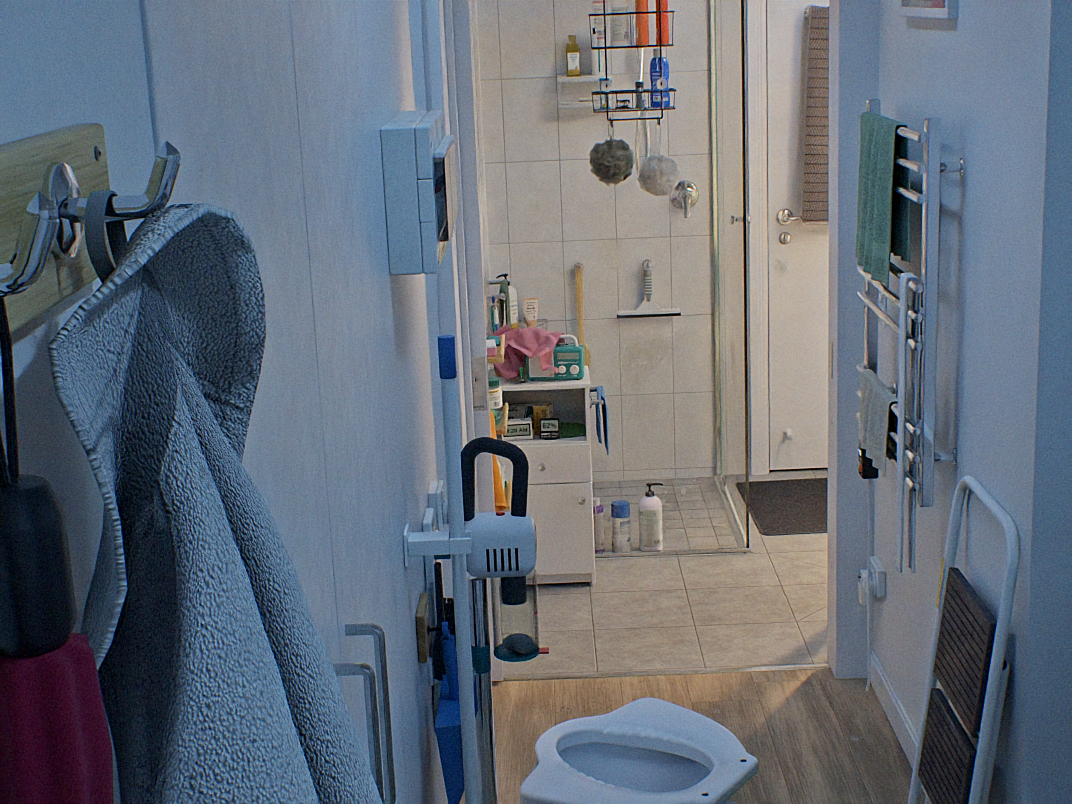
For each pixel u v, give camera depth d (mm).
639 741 3254
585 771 3283
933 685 3330
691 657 4494
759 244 5929
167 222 660
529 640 2723
